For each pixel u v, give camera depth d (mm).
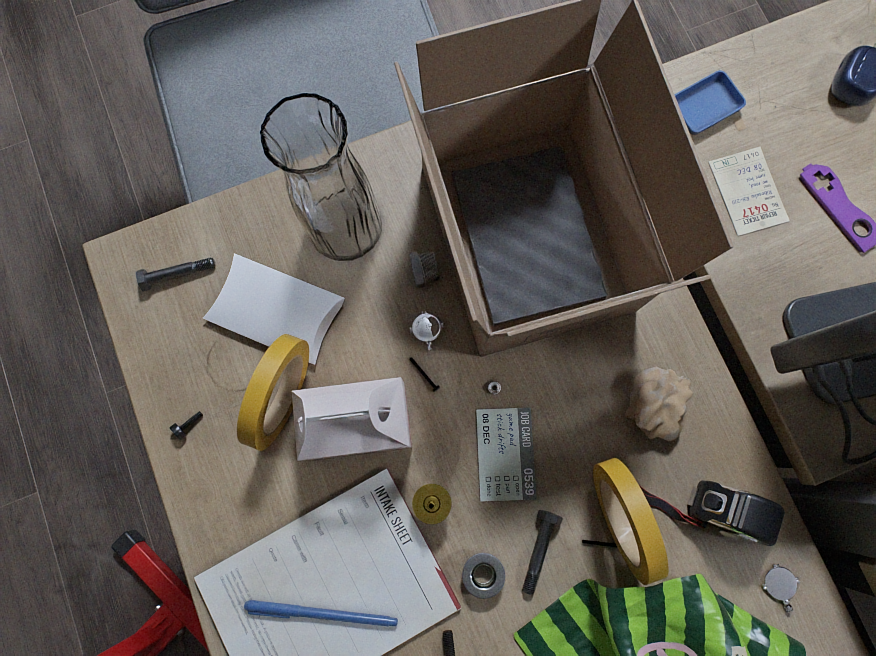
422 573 620
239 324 662
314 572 621
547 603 621
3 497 1367
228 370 667
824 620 616
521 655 612
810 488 672
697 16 1567
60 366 1419
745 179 689
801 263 672
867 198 685
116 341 674
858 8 728
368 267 686
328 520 630
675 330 670
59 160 1512
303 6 1055
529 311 660
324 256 689
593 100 617
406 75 1026
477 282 678
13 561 1342
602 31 1562
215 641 617
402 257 688
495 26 527
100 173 1505
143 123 1528
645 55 522
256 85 1032
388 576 620
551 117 675
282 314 658
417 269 649
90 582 1333
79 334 1432
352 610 615
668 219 545
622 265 665
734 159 693
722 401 656
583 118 657
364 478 645
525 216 680
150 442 654
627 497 539
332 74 1036
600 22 1567
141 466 1377
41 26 1579
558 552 630
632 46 536
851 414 642
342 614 606
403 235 693
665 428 628
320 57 1038
